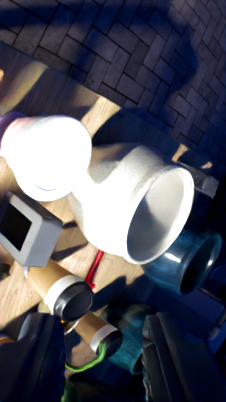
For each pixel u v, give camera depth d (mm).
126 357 625
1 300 477
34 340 82
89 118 466
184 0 1738
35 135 295
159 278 615
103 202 403
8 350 75
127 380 3374
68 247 543
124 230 392
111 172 407
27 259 367
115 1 1412
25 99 379
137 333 632
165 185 524
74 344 685
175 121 2163
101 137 498
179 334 87
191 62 2029
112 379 3287
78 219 440
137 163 410
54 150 322
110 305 708
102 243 431
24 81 368
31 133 293
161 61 1822
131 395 3306
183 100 2130
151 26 1652
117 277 694
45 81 388
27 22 1165
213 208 3148
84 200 419
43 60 1300
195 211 2923
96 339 569
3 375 64
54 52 1319
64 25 1290
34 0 1136
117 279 697
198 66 2102
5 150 332
